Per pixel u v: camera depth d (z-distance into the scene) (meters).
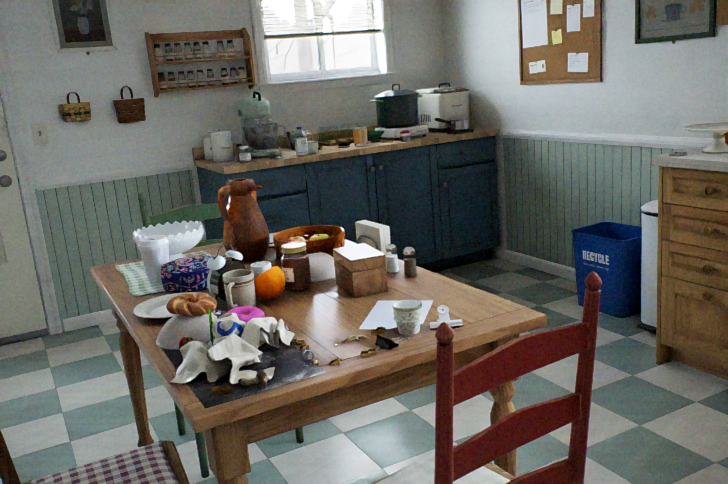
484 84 4.744
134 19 4.067
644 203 3.751
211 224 4.306
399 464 2.478
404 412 2.846
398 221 4.437
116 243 4.228
